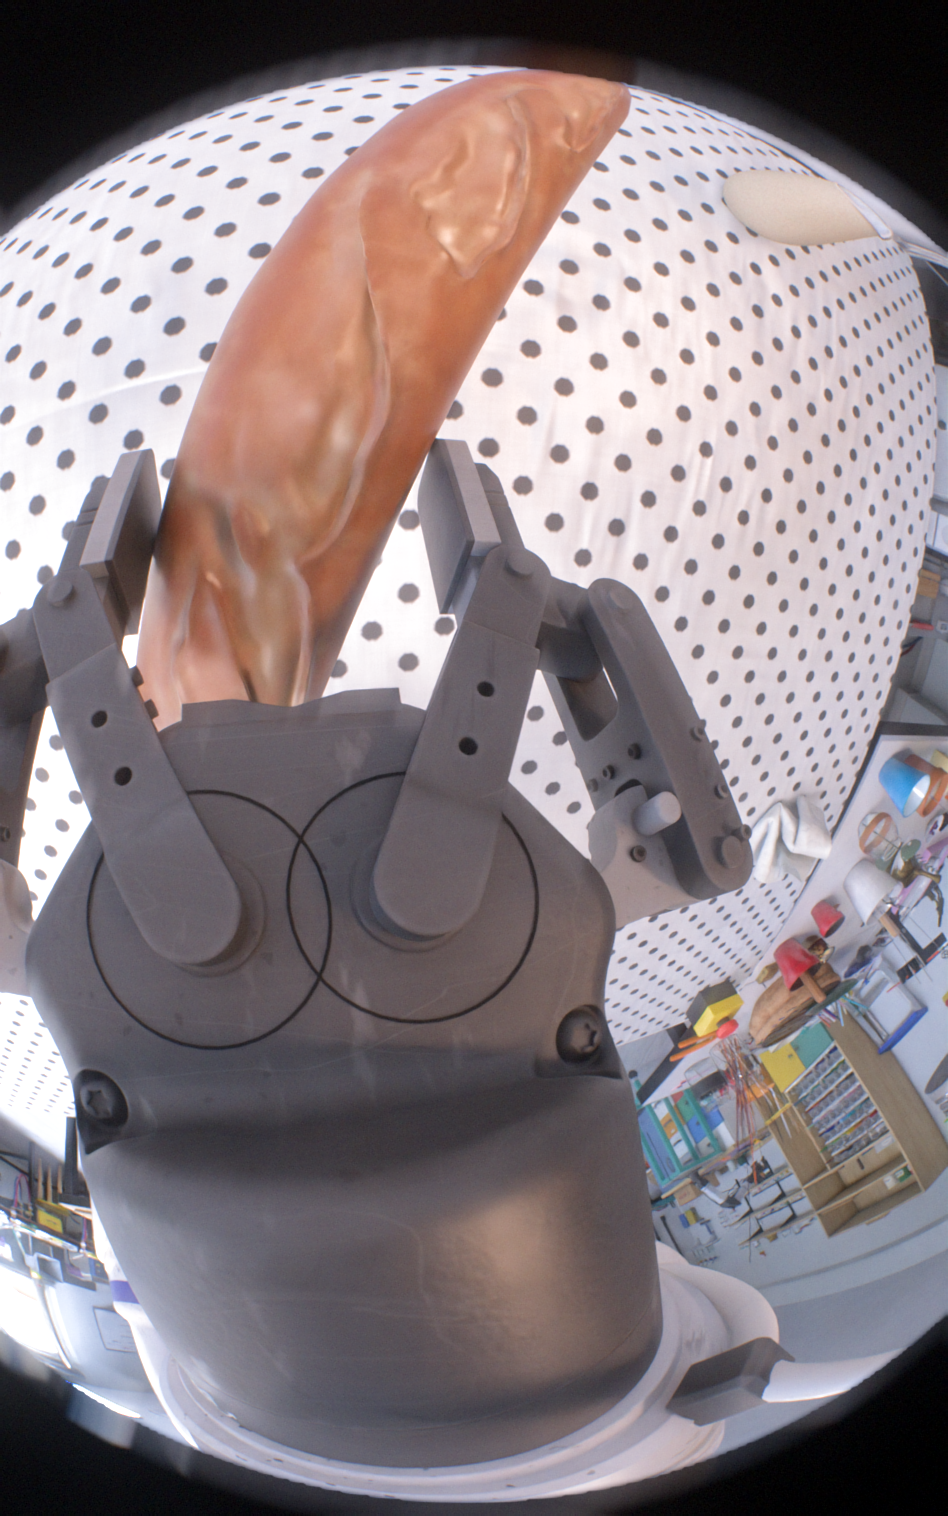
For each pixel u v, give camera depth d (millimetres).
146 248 137
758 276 219
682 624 388
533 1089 51
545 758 425
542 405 272
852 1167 2075
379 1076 56
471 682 72
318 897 63
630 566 350
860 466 336
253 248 166
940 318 418
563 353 253
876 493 356
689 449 307
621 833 84
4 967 51
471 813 63
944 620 1187
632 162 148
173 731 65
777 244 194
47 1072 500
